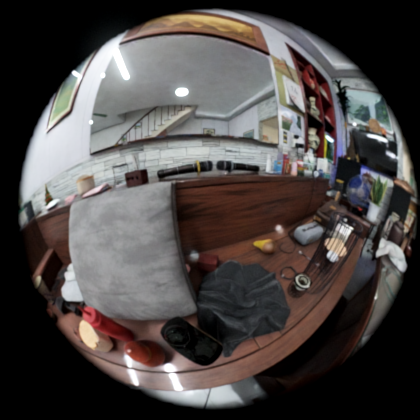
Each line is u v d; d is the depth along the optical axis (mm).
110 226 198
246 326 197
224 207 482
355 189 678
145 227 233
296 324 196
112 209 213
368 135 509
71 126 186
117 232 200
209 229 497
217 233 521
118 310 153
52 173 199
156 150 489
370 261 492
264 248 492
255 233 614
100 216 195
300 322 196
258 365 103
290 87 508
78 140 261
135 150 448
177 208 414
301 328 175
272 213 604
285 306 260
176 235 303
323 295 258
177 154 535
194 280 392
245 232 582
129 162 457
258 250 536
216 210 474
